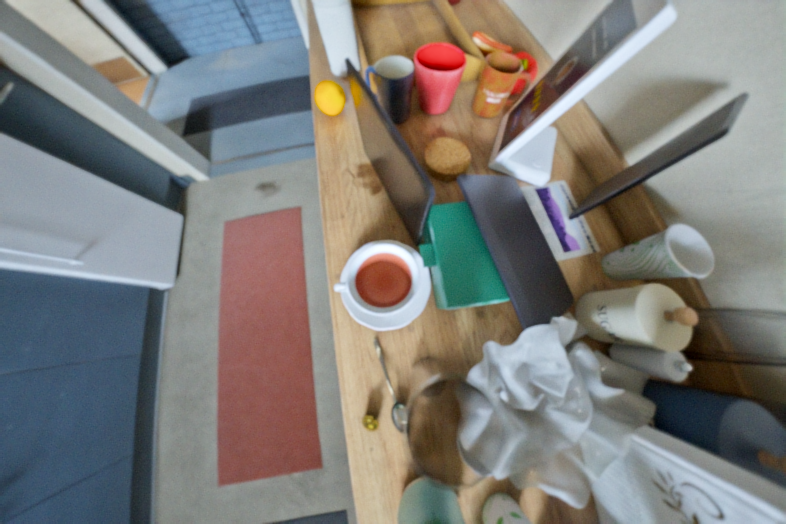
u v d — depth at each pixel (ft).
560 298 0.959
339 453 3.192
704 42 0.682
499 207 0.958
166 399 3.398
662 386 0.718
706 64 0.695
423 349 0.979
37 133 2.341
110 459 2.487
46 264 2.244
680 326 0.691
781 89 0.551
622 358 0.860
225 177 4.824
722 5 0.615
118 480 2.503
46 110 2.441
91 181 2.817
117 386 2.772
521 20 1.543
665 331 0.687
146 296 3.433
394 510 0.788
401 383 0.935
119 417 2.704
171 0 5.076
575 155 1.340
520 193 1.120
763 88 0.582
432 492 0.720
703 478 0.430
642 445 0.583
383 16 1.823
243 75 6.025
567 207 1.213
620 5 0.659
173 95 5.821
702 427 0.535
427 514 0.632
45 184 2.321
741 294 0.737
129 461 2.676
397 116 1.343
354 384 0.934
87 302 2.638
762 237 0.656
